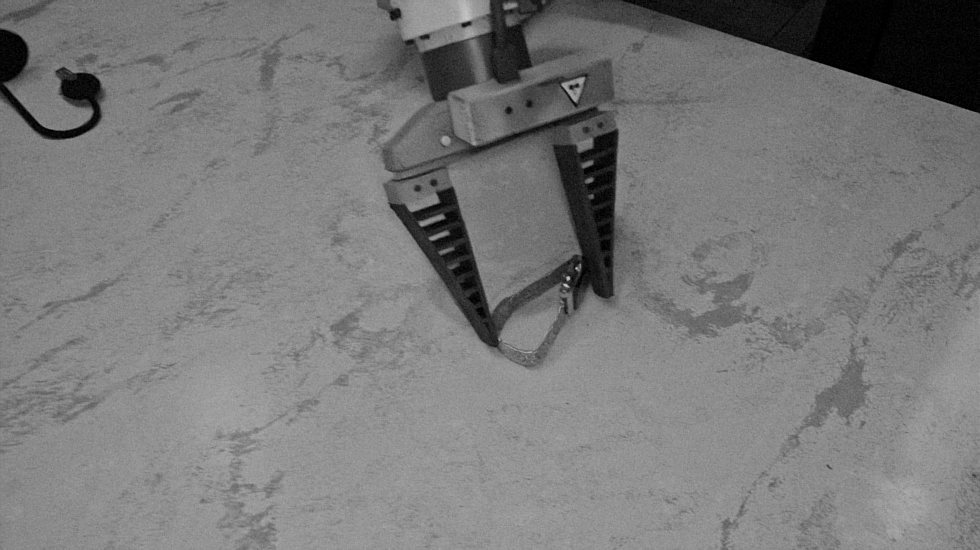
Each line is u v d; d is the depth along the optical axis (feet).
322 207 2.213
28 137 2.426
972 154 2.351
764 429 1.735
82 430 1.742
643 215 2.185
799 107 2.508
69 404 1.787
